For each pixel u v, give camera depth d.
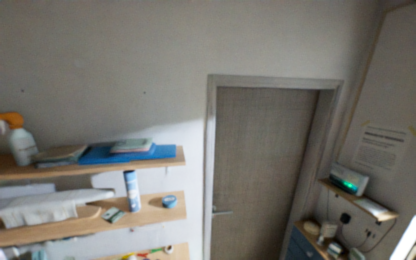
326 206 1.228
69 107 0.721
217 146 1.120
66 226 0.716
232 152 1.153
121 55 0.698
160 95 0.785
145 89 0.763
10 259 0.886
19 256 0.901
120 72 0.718
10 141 0.588
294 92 1.070
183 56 0.751
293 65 0.880
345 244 1.084
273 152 1.202
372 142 0.923
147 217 0.776
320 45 0.875
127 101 0.763
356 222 1.026
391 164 0.844
